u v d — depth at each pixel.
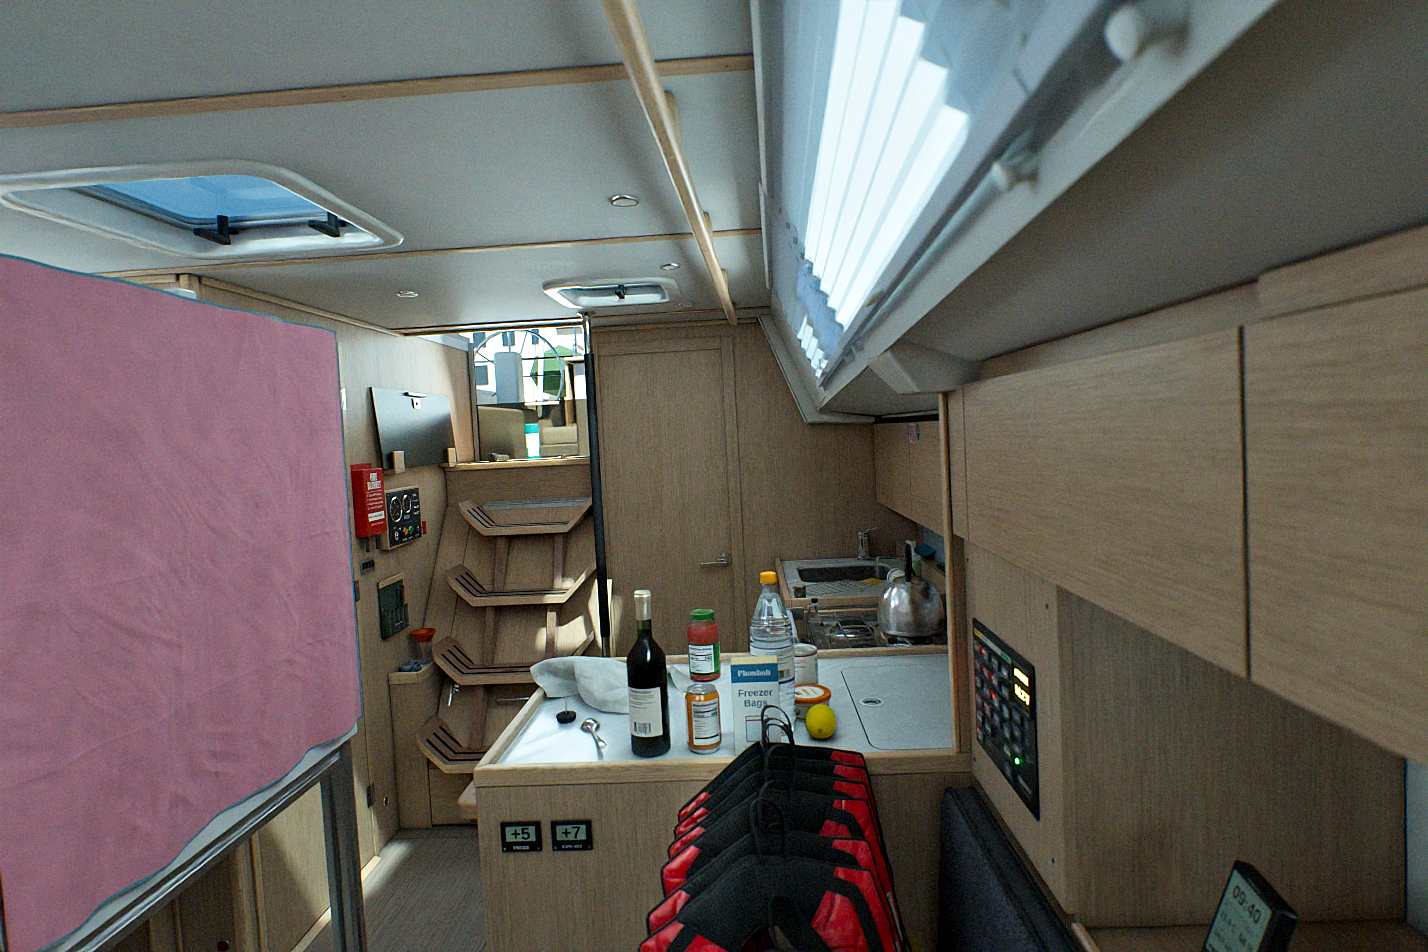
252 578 1.264
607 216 1.636
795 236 1.419
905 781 1.263
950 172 0.504
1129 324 0.706
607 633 2.910
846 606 2.391
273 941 2.112
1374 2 0.245
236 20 0.823
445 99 1.041
